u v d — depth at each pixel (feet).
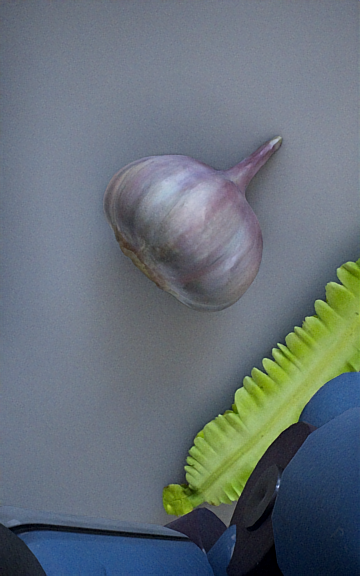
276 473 0.280
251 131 1.099
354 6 1.052
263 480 0.288
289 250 1.126
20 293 1.179
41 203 1.149
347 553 0.206
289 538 0.241
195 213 0.957
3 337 1.195
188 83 1.095
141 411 1.195
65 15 1.093
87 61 1.103
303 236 1.120
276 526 0.251
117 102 1.110
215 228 0.962
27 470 1.234
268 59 1.077
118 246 1.150
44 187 1.144
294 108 1.087
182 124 1.107
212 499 1.156
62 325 1.182
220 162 1.112
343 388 0.505
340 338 1.089
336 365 1.093
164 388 1.184
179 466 1.206
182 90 1.097
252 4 1.065
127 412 1.198
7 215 1.158
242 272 0.993
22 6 1.096
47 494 1.239
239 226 0.985
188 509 1.167
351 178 1.097
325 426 0.257
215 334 1.160
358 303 1.077
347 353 1.088
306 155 1.098
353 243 1.114
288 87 1.082
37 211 1.152
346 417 0.254
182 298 1.040
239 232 0.986
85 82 1.109
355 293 1.076
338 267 1.123
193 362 1.172
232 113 1.097
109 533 0.241
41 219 1.154
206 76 1.090
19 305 1.182
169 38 1.085
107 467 1.219
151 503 1.223
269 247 1.128
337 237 1.115
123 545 0.240
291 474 0.250
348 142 1.088
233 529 0.294
